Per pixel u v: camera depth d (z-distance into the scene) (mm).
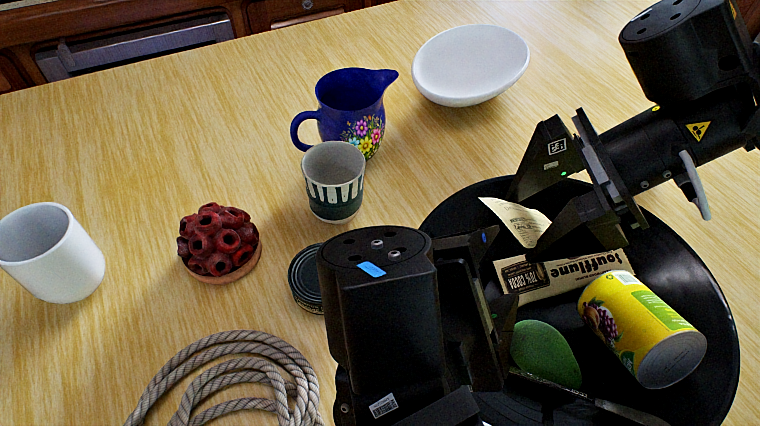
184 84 838
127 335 545
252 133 763
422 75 810
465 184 705
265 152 737
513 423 447
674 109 377
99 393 504
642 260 581
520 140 768
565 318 569
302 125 778
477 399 460
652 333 455
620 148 392
